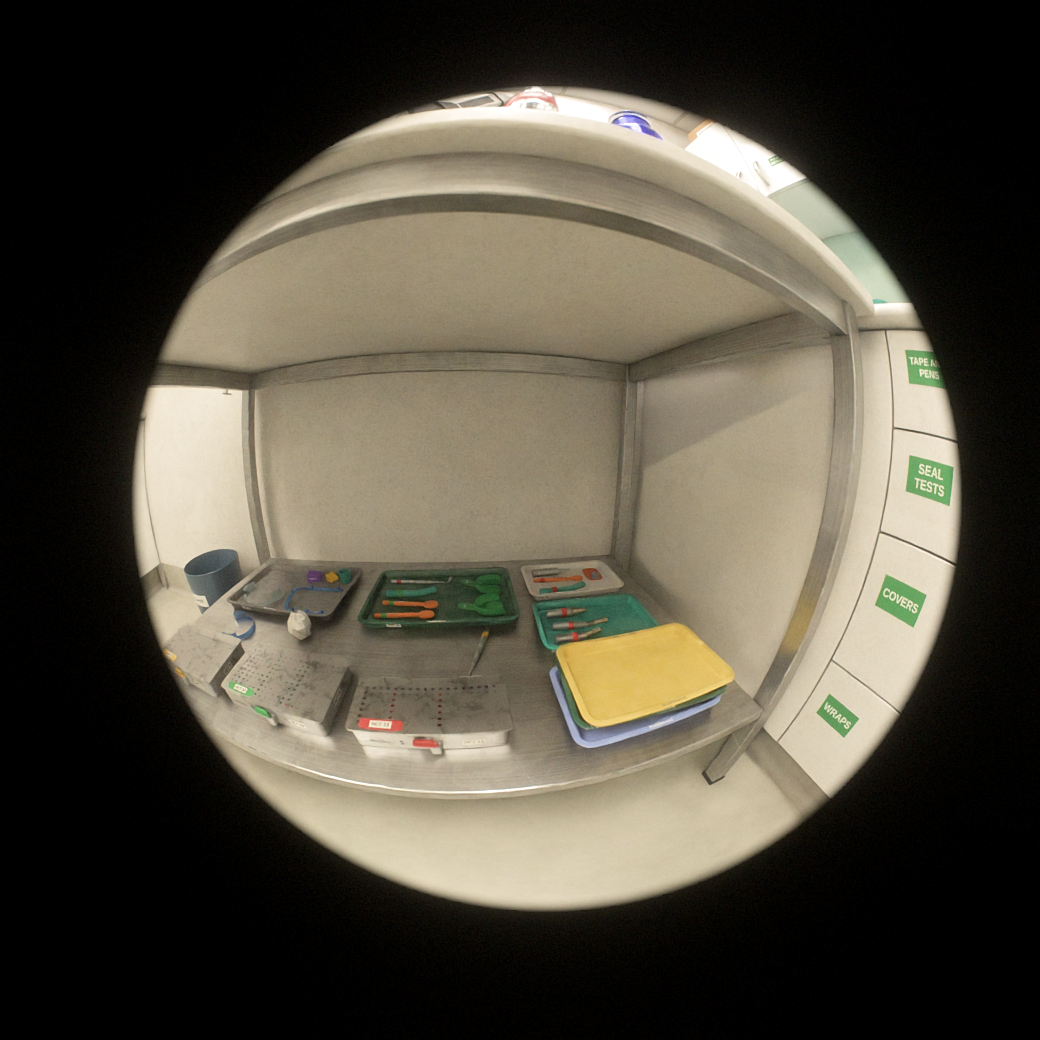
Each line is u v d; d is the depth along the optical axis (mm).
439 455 835
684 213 147
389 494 827
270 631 423
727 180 114
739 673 495
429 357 703
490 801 380
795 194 346
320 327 412
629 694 353
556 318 488
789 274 175
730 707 346
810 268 174
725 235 157
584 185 132
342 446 766
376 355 670
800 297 184
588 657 433
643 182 136
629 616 616
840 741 208
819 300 188
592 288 358
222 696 218
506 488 896
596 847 279
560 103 514
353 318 409
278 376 608
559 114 84
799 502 400
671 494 790
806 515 385
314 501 778
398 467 817
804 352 351
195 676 189
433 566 825
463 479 864
